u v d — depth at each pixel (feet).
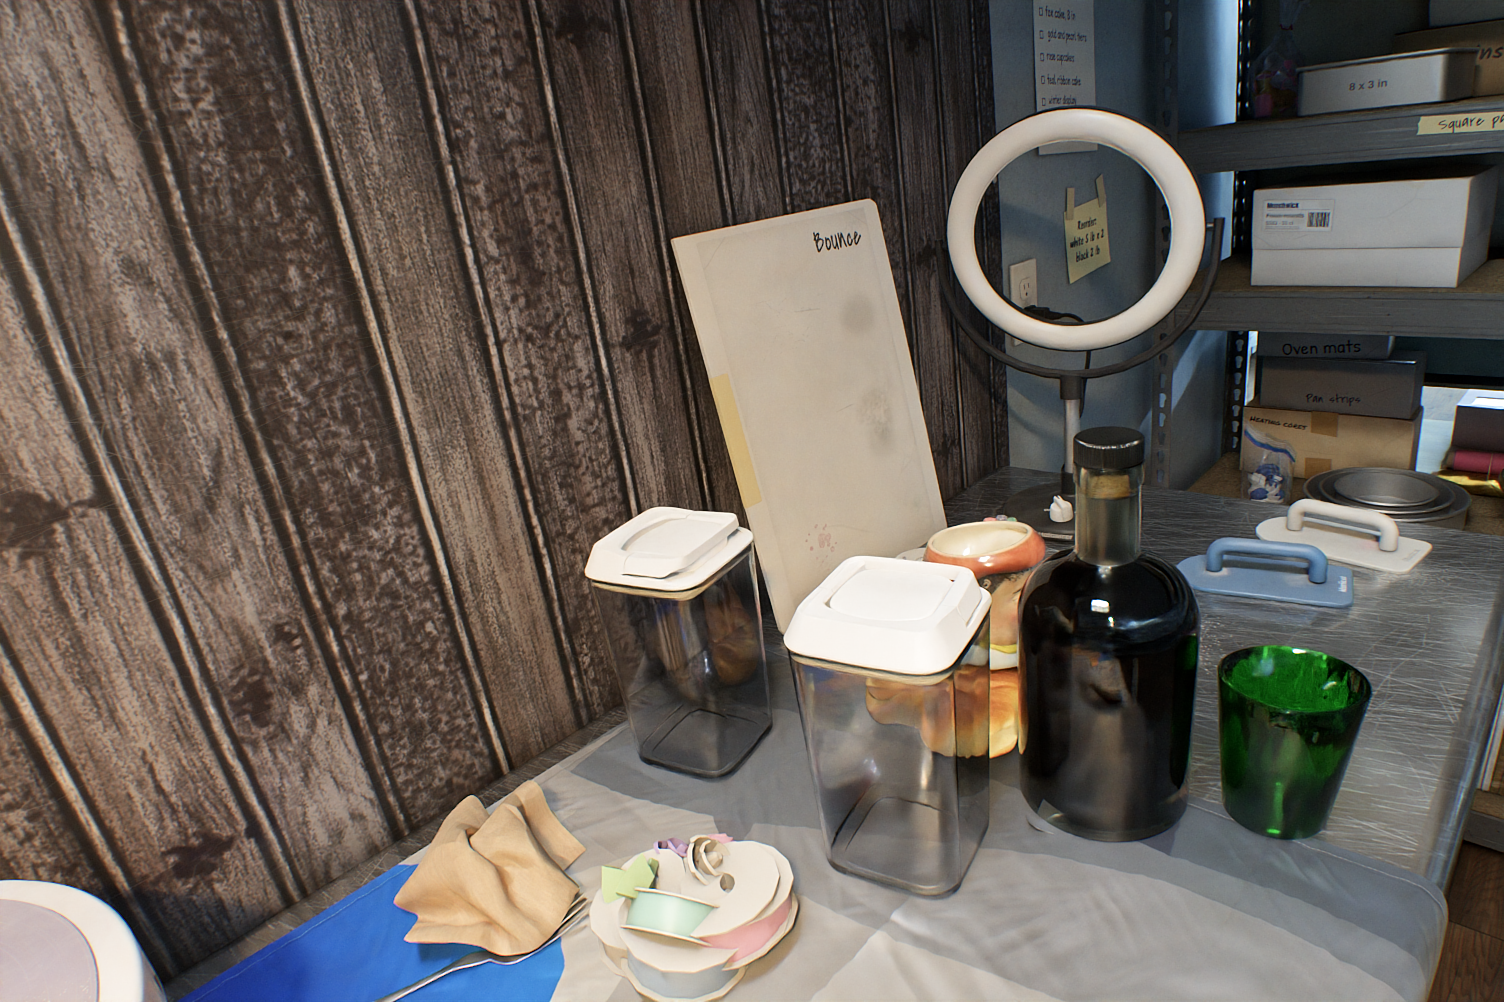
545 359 2.330
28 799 1.663
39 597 1.625
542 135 2.211
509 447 2.302
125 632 1.739
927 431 3.669
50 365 1.580
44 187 1.528
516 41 2.117
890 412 3.218
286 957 1.858
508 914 1.770
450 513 2.218
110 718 1.743
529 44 2.143
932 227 3.468
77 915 1.314
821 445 2.970
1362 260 4.365
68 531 1.643
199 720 1.866
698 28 2.503
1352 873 1.651
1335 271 4.475
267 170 1.789
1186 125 5.176
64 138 1.536
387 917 1.934
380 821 2.208
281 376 1.879
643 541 2.138
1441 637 2.308
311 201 1.861
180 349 1.732
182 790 1.863
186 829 1.882
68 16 1.506
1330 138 4.169
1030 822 1.904
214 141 1.711
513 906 1.797
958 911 1.729
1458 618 2.375
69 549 1.648
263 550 1.909
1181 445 5.986
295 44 1.781
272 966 1.837
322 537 1.998
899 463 3.257
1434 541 2.792
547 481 2.401
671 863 1.782
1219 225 2.734
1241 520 3.153
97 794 1.748
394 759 2.211
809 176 2.924
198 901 1.924
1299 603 2.581
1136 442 1.614
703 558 2.059
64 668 1.673
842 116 2.986
